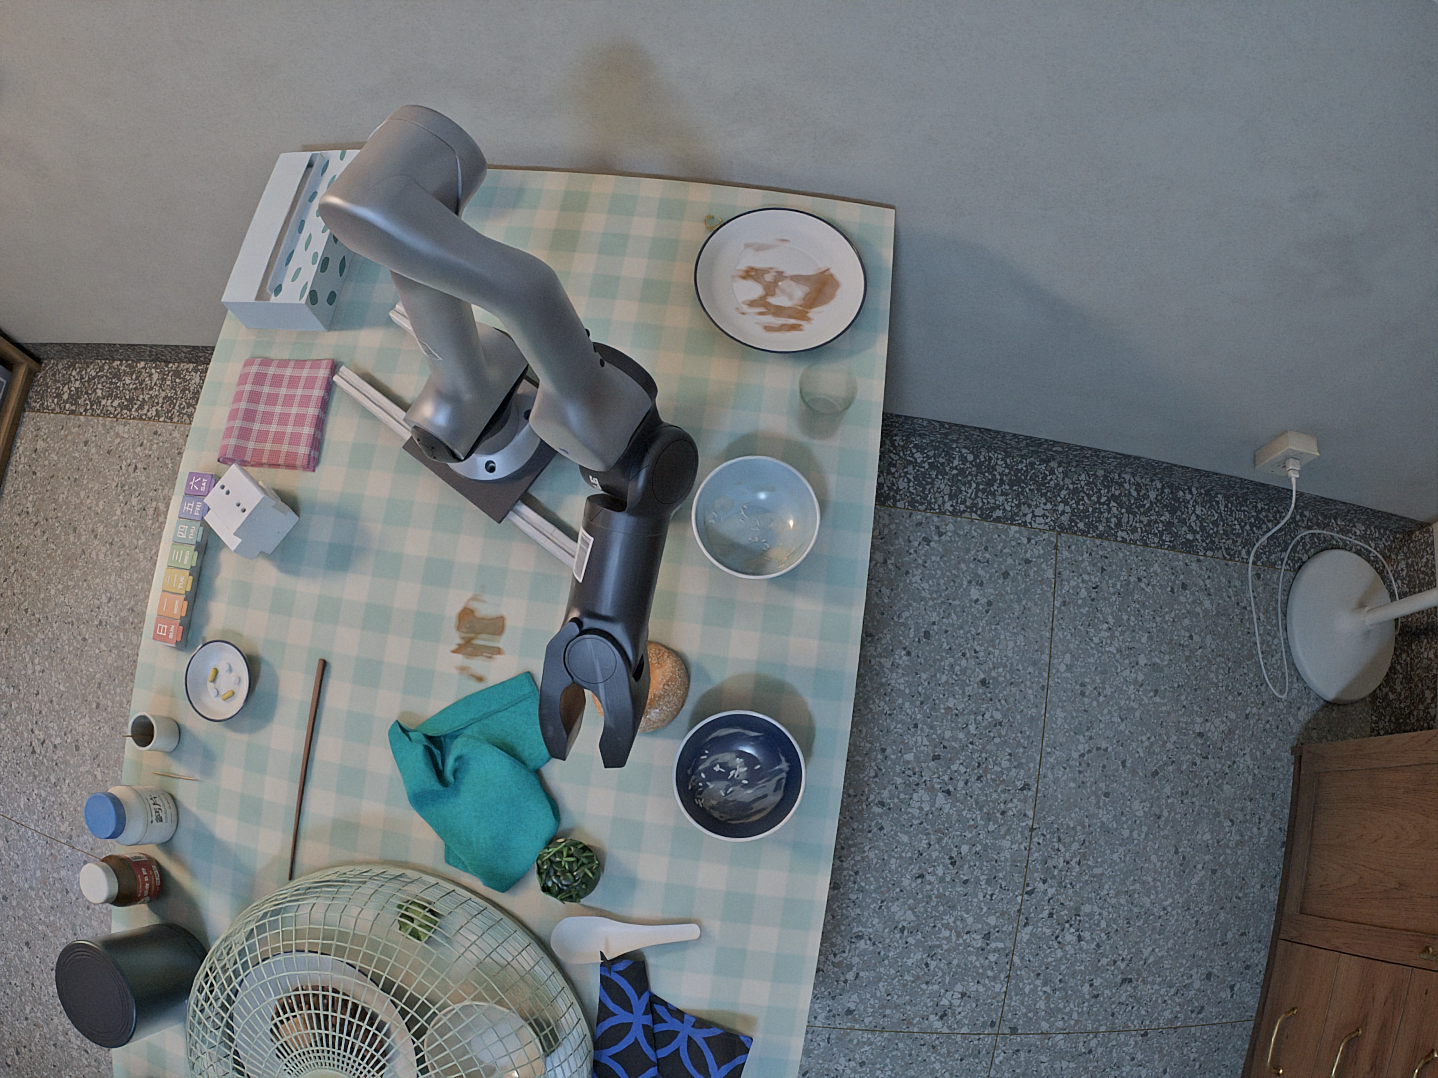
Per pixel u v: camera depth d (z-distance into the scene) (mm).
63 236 1184
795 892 812
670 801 831
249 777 830
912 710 1593
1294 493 1351
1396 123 613
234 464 813
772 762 825
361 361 929
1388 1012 1003
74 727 1569
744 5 718
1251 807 1542
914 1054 1451
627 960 781
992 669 1608
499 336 759
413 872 802
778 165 962
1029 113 794
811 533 840
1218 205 848
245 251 886
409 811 826
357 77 848
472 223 966
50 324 1557
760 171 979
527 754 831
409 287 521
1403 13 479
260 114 908
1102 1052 1440
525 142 966
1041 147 841
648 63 815
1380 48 533
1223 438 1435
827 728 846
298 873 810
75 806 1532
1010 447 1665
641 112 896
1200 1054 1429
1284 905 1465
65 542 1659
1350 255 846
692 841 823
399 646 862
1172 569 1649
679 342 931
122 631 1617
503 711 847
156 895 786
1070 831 1541
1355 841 1257
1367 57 552
